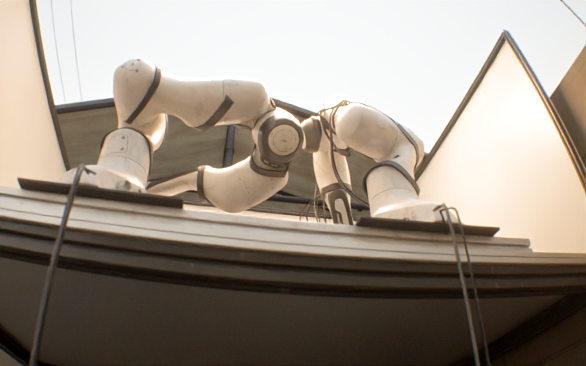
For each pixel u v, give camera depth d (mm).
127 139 841
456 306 916
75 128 2809
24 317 1005
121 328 1007
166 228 653
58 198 652
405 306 891
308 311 889
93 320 970
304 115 3042
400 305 884
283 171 1021
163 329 995
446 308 921
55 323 1019
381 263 708
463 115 1683
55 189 650
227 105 956
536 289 751
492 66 1484
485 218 1464
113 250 633
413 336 1080
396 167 937
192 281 654
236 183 1019
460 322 1016
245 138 3385
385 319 951
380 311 906
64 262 618
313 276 669
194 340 1062
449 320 994
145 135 872
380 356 1232
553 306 980
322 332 1008
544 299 947
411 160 994
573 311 917
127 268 618
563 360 1017
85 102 2694
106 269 630
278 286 679
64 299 866
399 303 874
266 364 1264
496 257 751
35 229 607
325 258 693
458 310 939
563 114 1168
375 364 1316
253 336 1026
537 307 991
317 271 688
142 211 675
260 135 964
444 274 726
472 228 770
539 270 767
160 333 1023
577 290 793
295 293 690
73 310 921
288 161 994
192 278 642
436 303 889
